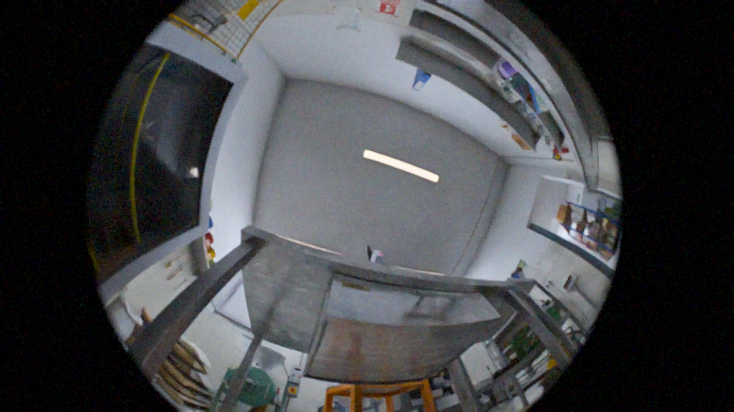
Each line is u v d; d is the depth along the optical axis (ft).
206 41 0.661
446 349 0.972
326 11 1.921
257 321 1.392
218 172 4.734
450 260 9.281
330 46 3.624
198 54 0.314
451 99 4.776
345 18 2.187
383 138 7.501
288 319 1.340
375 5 1.565
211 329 4.098
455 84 3.016
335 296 0.918
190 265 3.789
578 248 1.893
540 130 2.353
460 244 8.983
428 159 7.718
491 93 2.921
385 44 3.070
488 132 5.631
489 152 7.444
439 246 8.995
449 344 0.944
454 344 0.954
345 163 7.839
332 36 3.063
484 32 0.579
